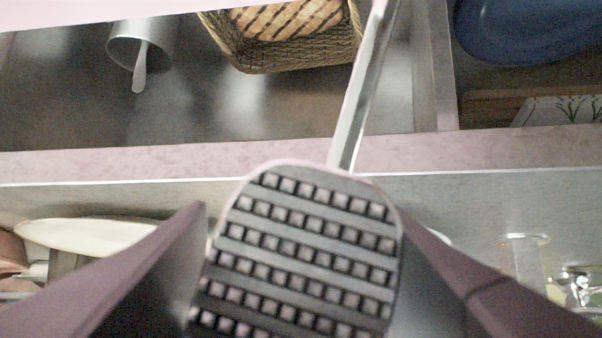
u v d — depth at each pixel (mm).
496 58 708
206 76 764
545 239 491
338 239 83
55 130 586
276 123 693
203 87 755
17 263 601
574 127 317
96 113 670
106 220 427
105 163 394
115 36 601
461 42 672
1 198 451
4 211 507
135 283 61
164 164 380
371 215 82
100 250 632
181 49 760
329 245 83
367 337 78
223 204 433
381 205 82
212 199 418
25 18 341
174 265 78
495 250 581
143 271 64
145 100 771
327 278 82
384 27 117
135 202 441
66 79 610
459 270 66
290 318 80
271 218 84
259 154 364
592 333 50
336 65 714
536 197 366
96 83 672
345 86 694
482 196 370
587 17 629
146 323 66
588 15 626
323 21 618
